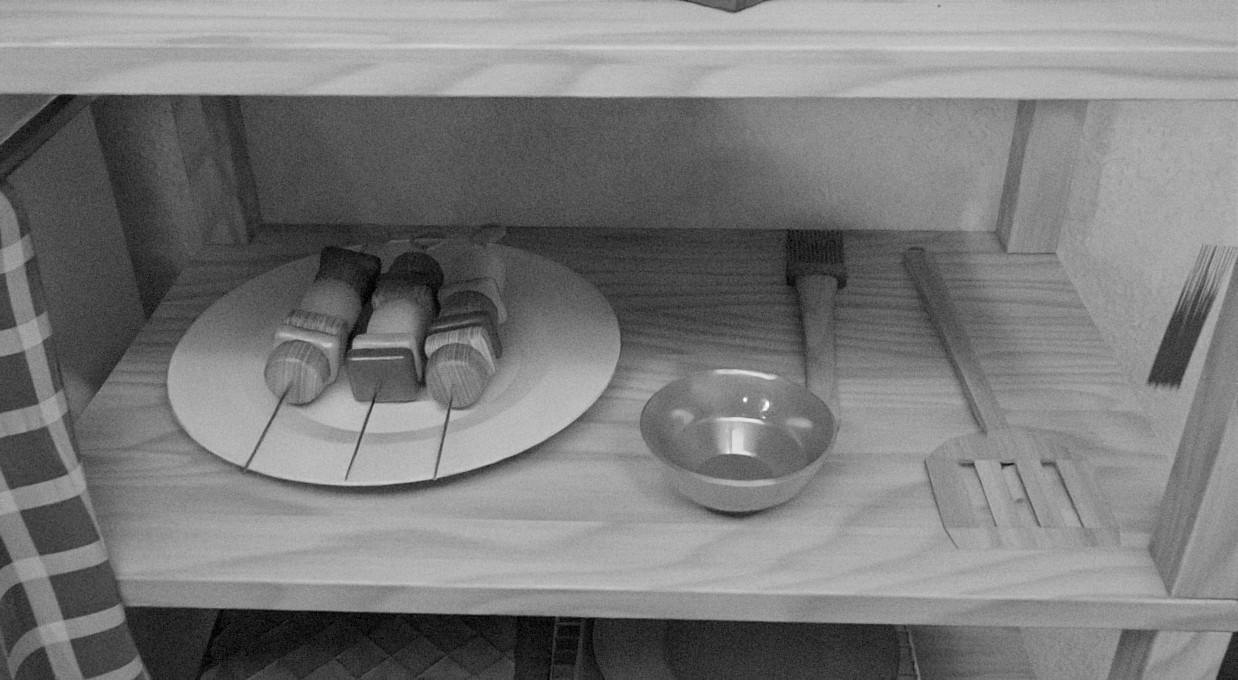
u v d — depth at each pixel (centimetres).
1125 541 54.1
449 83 39.7
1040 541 53.9
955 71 38.7
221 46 39.3
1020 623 52.0
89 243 70.0
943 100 74.9
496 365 62.7
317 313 63.7
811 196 78.8
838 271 72.7
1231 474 47.3
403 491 57.5
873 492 57.1
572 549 54.0
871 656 74.2
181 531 55.3
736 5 41.2
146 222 81.9
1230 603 50.9
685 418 58.5
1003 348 67.4
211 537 54.9
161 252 83.2
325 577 52.6
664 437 57.2
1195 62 38.3
